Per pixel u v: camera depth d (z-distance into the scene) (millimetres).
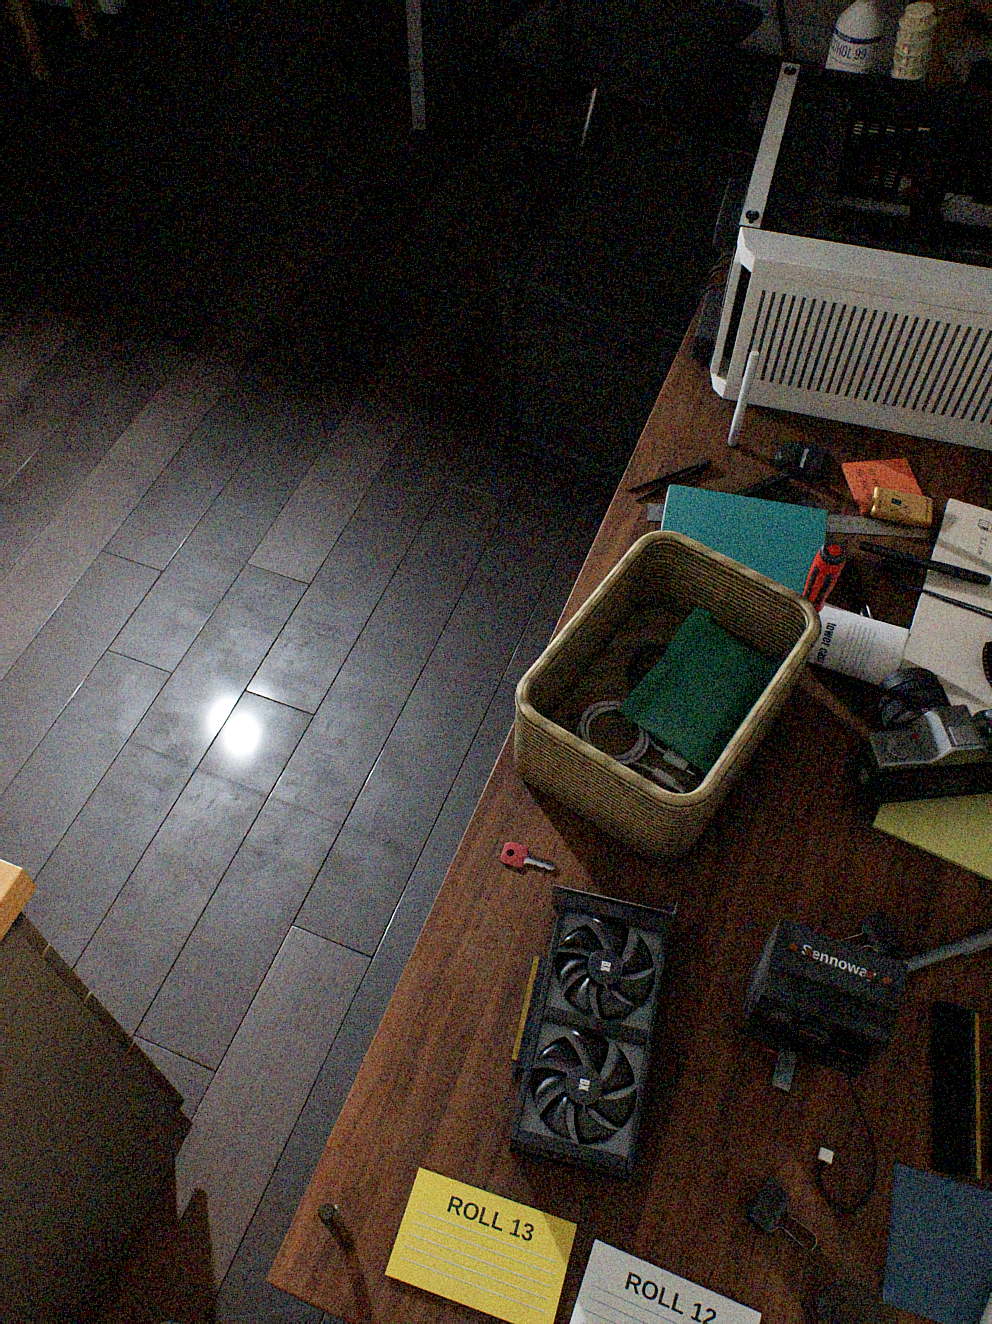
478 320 2623
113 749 1961
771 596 1067
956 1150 877
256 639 2096
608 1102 870
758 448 1331
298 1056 1656
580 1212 860
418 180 2957
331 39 3392
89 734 1979
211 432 2416
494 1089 912
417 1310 823
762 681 1107
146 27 3445
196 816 1884
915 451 1326
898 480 1291
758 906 1001
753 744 1034
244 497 2305
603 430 2210
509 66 3290
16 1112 1058
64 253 2788
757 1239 848
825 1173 874
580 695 1122
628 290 2020
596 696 1121
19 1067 1037
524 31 2489
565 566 2191
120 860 1840
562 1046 898
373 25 3439
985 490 1289
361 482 2326
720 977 964
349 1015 1690
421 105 3024
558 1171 876
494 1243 846
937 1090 903
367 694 2023
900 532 1252
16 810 1894
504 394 2281
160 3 3534
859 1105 864
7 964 962
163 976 1727
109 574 2190
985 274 1194
